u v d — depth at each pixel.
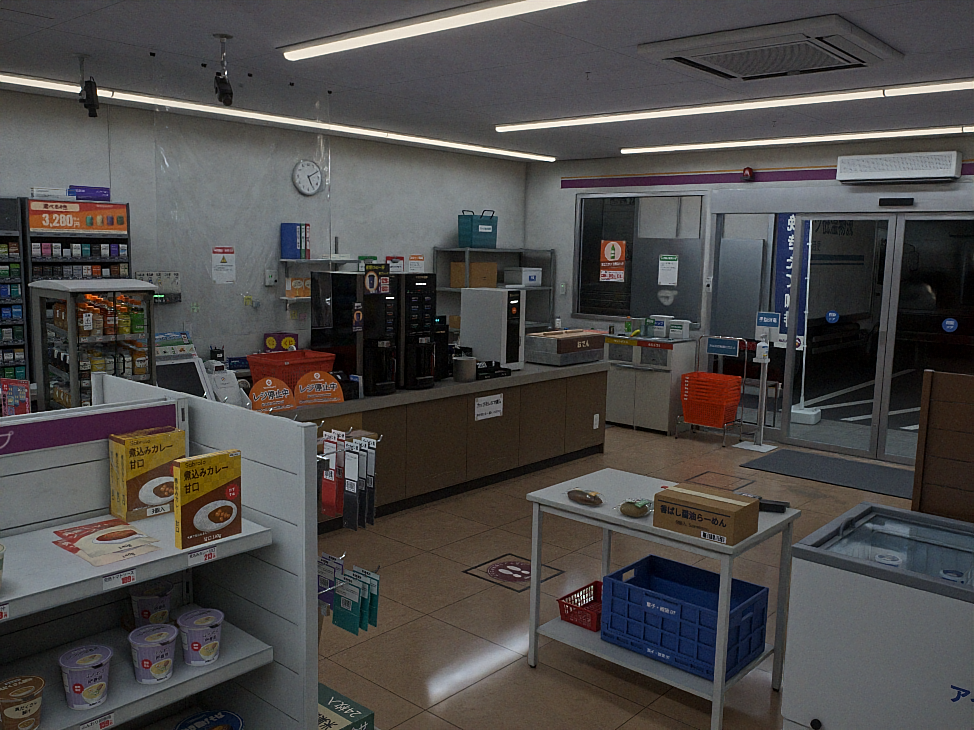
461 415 5.967
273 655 1.797
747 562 4.873
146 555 1.564
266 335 7.172
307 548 1.662
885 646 2.469
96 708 1.512
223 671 1.671
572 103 5.590
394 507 5.622
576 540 5.176
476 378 6.103
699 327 8.332
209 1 3.385
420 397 5.605
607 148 8.065
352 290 5.297
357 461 1.825
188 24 3.755
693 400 7.881
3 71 4.925
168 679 1.617
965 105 5.338
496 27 3.688
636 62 4.318
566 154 8.665
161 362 4.438
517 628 3.966
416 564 4.730
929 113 5.669
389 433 5.469
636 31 3.703
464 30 3.752
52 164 5.817
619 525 3.247
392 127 6.940
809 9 3.309
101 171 6.068
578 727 3.159
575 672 3.567
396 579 4.513
